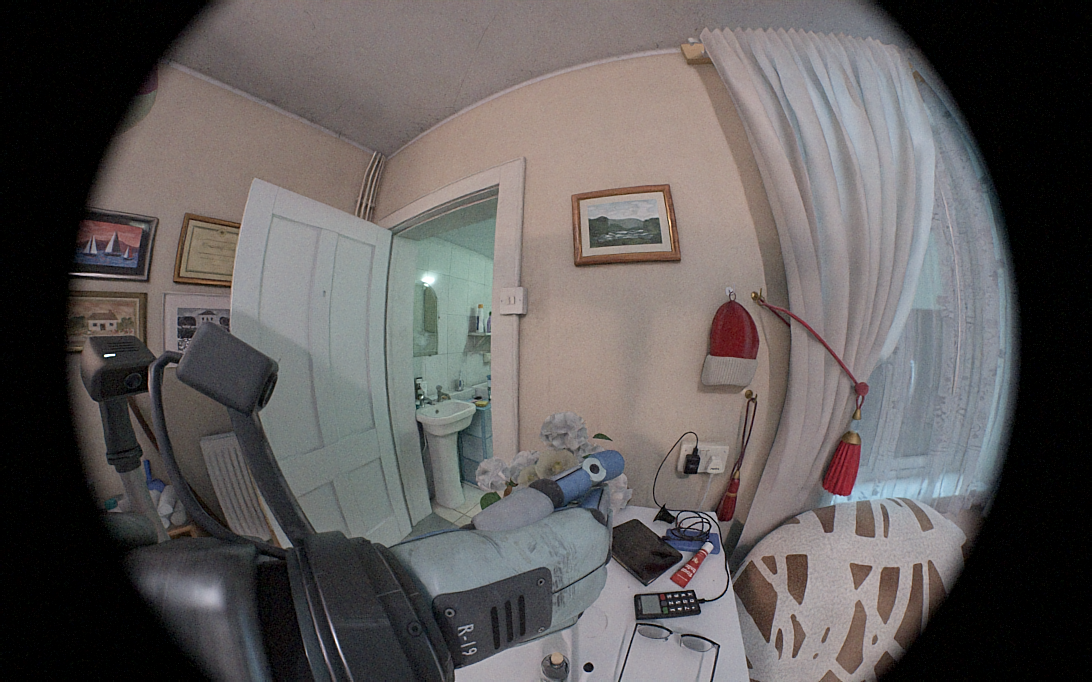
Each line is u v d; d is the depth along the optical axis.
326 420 0.841
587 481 0.109
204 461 0.435
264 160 0.593
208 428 0.481
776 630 0.171
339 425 0.919
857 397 0.293
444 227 1.255
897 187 0.206
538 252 0.820
